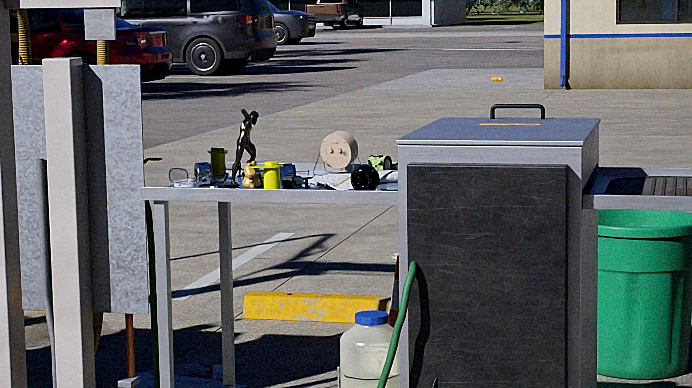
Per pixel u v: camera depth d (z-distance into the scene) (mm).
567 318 3265
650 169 3772
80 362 3691
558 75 21708
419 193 3284
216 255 7795
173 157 12869
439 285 3302
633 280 5047
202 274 7251
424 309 3319
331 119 16802
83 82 3668
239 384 5140
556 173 3199
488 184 3241
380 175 3683
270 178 3555
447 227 3278
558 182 3201
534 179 3214
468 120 3823
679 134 14258
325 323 6096
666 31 21229
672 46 21236
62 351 3700
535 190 3216
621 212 5450
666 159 12075
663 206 3233
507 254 3253
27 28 4137
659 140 13692
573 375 3299
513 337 3276
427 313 3319
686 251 5062
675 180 3614
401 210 3346
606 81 21544
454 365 3320
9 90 3939
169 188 3524
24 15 4117
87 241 3706
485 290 3277
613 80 21516
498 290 3269
